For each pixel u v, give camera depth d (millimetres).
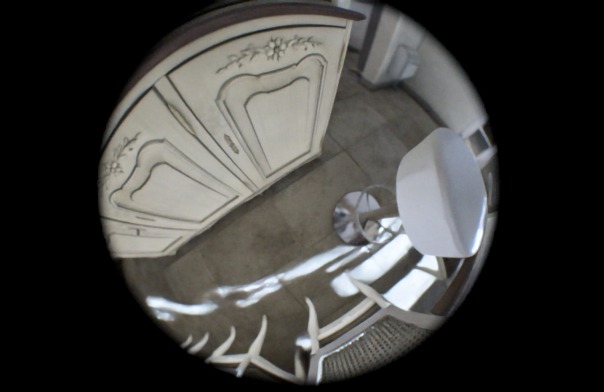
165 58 80
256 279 767
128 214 214
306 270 795
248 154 485
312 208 931
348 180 998
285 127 489
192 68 138
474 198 136
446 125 1194
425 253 234
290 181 991
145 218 297
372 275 767
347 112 1235
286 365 451
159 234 428
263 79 272
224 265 785
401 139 1155
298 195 959
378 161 1057
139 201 241
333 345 225
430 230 189
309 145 756
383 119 1234
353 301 705
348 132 1145
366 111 1258
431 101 1222
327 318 662
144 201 260
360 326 258
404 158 320
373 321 246
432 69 840
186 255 780
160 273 678
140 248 357
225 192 613
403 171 294
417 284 694
